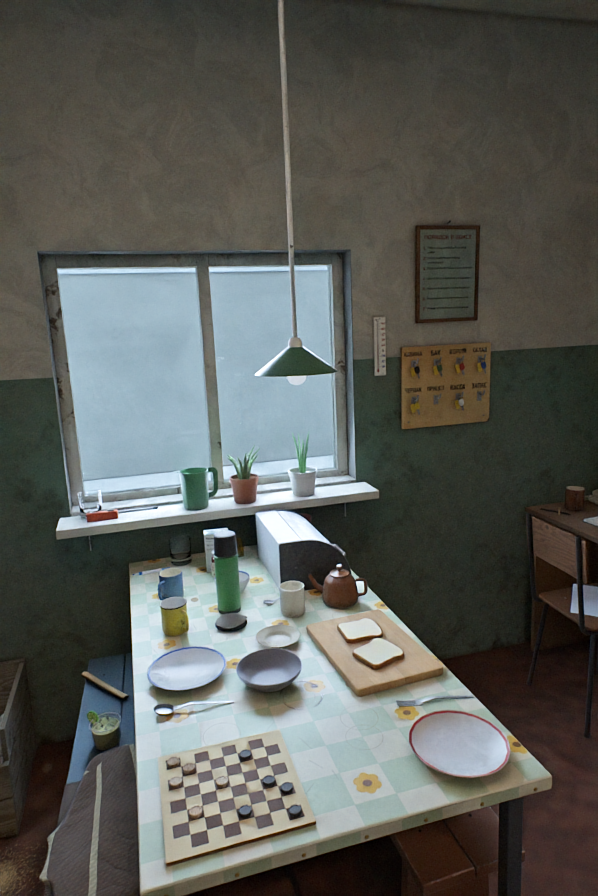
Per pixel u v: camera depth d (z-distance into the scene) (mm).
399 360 2640
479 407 2776
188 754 1305
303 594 1908
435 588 2909
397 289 2577
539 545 2536
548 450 2947
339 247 2473
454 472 2821
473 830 1476
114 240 2233
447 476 2815
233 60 2236
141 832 1121
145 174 2222
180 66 2191
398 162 2478
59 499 2345
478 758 1263
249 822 1121
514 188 2644
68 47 2085
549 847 1932
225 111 2260
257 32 2242
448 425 2767
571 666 2899
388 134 2446
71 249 2198
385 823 1120
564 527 2656
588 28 2604
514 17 2505
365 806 1156
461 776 1190
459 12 2438
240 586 2051
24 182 2120
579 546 2272
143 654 1728
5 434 2249
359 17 2334
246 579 2126
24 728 2296
